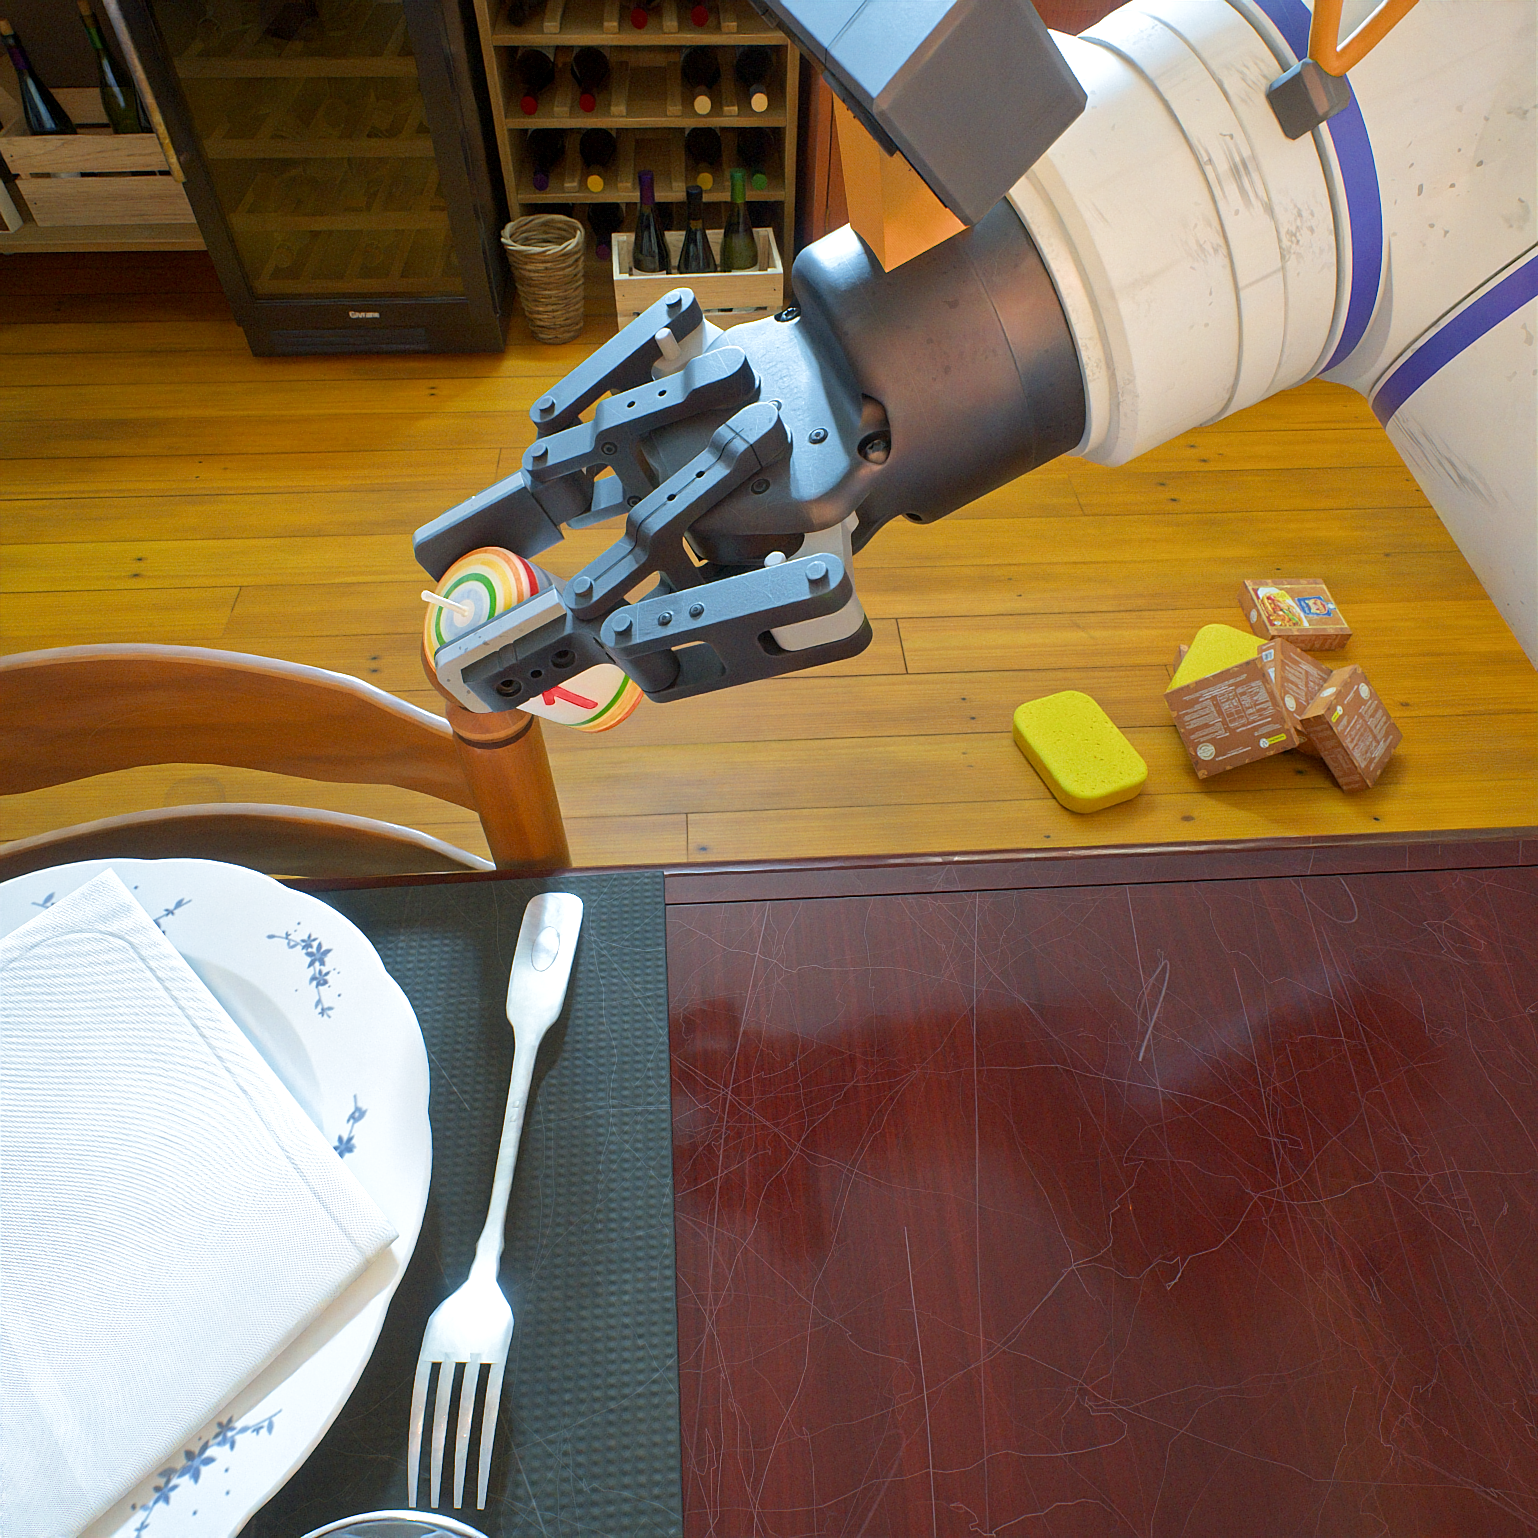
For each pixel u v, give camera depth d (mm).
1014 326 235
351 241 2224
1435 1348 338
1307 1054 402
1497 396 227
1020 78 163
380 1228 326
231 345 2181
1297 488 1921
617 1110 381
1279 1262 354
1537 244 216
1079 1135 381
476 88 1959
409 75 1792
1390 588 1746
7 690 453
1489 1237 360
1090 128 222
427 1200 360
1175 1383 331
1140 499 1892
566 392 299
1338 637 1626
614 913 434
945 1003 413
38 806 1416
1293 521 1858
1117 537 1821
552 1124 378
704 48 2083
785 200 2181
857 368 239
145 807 1417
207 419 2008
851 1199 365
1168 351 234
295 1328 312
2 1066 370
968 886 448
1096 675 1606
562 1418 320
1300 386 2145
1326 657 1639
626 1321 337
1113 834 1414
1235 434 2030
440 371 2130
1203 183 219
